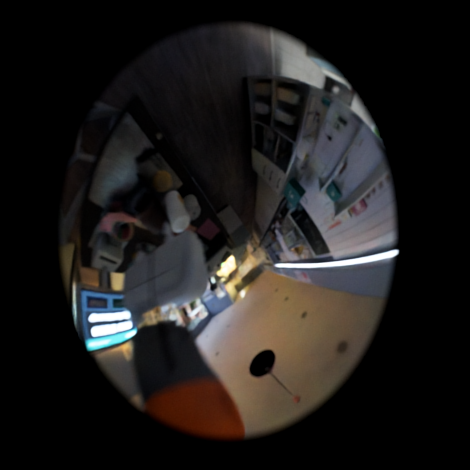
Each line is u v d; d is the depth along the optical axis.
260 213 3.252
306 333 0.922
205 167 1.259
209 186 1.578
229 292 8.149
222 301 7.841
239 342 2.242
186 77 0.279
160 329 0.060
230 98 0.643
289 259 3.832
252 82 0.455
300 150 0.640
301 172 1.009
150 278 0.087
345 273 0.664
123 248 0.264
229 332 3.294
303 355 0.591
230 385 0.772
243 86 0.542
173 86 0.294
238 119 0.922
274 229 3.951
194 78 0.320
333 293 0.959
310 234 1.863
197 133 0.827
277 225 3.156
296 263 3.011
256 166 1.544
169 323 0.077
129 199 0.173
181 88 0.349
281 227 3.294
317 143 0.626
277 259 5.669
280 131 0.720
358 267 0.393
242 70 0.356
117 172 0.118
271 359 0.462
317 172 0.883
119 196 0.158
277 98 0.448
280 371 0.622
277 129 0.739
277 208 2.030
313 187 1.105
